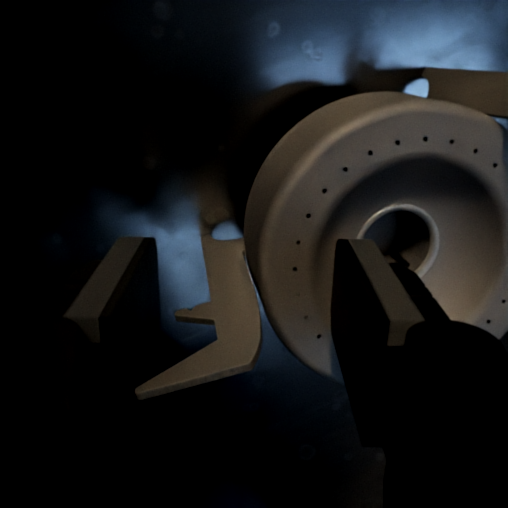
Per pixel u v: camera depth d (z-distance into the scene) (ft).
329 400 0.568
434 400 0.172
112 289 0.258
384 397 0.238
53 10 0.404
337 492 0.618
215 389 0.544
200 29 0.424
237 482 0.570
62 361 0.191
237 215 0.483
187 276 0.497
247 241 0.397
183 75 0.435
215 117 0.450
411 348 0.203
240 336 0.299
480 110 0.352
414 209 0.373
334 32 0.438
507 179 0.344
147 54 0.425
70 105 0.431
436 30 0.448
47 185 0.451
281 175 0.339
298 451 0.587
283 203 0.329
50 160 0.444
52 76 0.421
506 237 0.360
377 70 0.454
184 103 0.443
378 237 0.432
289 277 0.347
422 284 0.300
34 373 0.183
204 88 0.440
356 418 0.273
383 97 0.352
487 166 0.338
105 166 0.452
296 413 0.568
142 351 0.304
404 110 0.319
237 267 0.394
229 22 0.425
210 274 0.394
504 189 0.346
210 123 0.451
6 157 0.438
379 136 0.322
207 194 0.472
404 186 0.363
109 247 0.477
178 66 0.432
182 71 0.433
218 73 0.438
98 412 0.230
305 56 0.442
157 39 0.422
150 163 0.456
